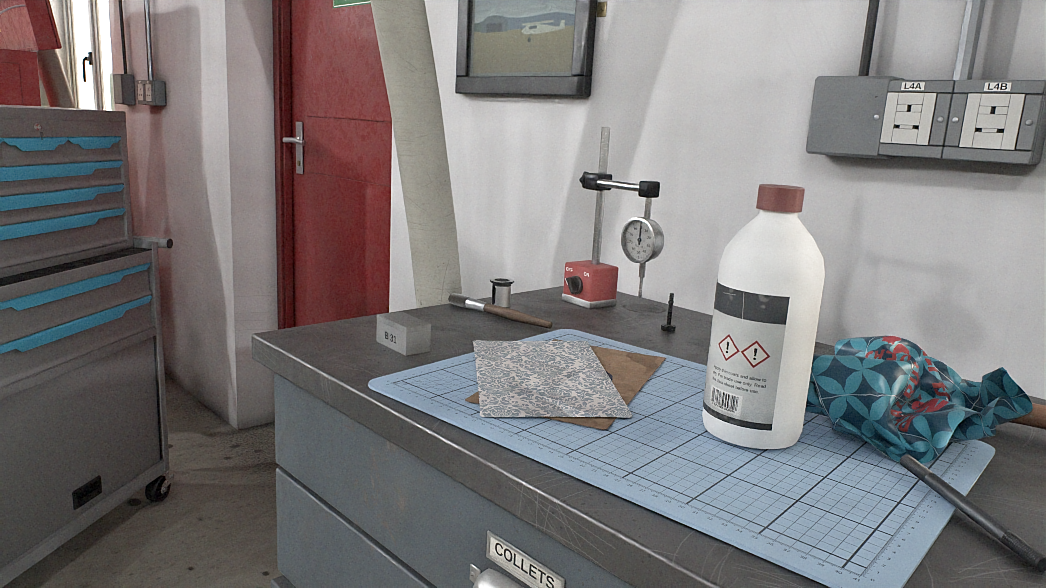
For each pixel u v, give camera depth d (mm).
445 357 776
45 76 2949
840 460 572
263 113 2516
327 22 2294
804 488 523
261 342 803
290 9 2457
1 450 1604
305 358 748
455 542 602
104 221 1936
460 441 576
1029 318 884
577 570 503
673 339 891
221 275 2627
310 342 801
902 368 592
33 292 1639
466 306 975
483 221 1578
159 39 2801
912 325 980
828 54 1019
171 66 2745
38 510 1722
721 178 1159
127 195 2003
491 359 760
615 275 1029
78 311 1793
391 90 1266
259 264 2611
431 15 1626
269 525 2077
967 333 934
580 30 1301
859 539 460
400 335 777
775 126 1086
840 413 623
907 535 468
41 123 1699
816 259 554
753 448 585
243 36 2422
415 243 1358
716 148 1159
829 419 654
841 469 556
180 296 2947
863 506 502
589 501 496
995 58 880
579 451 562
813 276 551
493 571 567
